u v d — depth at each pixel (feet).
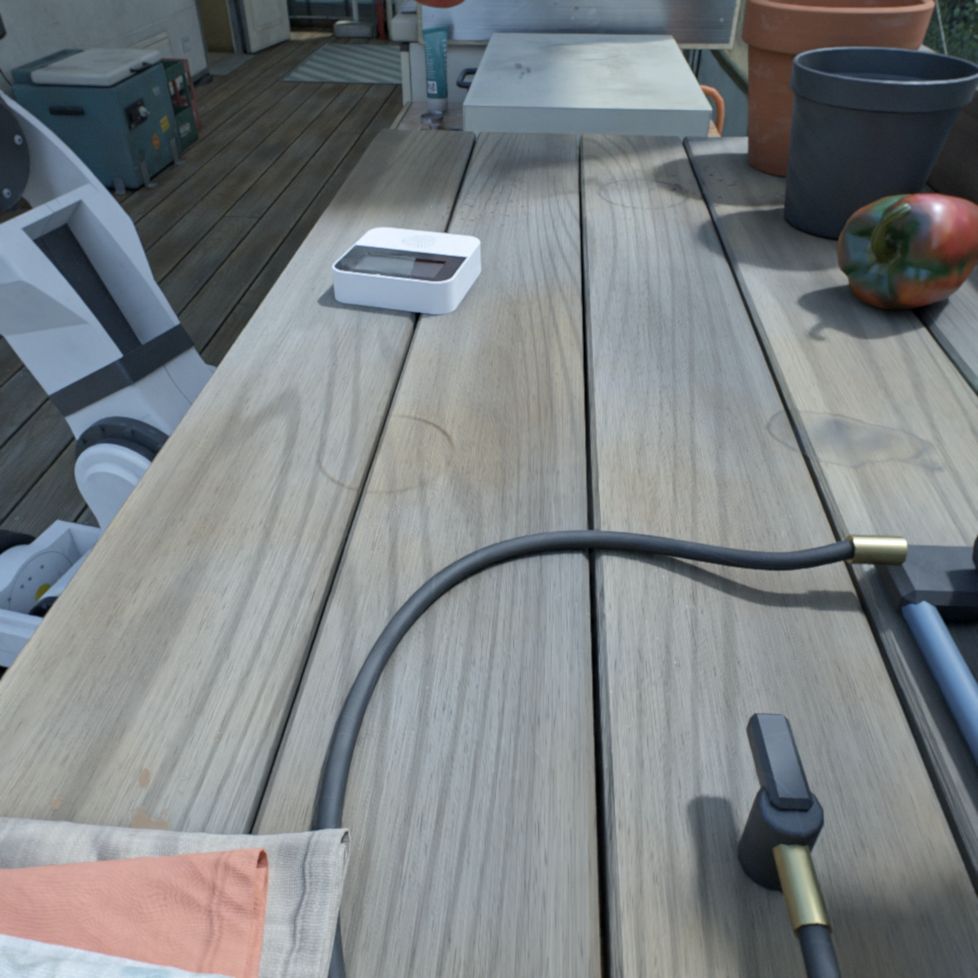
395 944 0.764
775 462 1.371
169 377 2.769
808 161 2.088
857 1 2.565
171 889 0.753
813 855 0.834
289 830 0.852
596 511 1.275
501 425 1.457
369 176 2.574
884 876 0.818
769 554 1.102
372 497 1.292
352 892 0.802
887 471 1.352
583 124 3.576
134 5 13.690
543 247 2.118
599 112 3.543
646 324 1.773
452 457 1.379
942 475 1.344
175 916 0.744
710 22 4.967
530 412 1.491
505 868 0.821
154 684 1.001
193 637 1.060
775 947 0.764
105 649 1.044
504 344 1.698
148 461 2.676
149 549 1.194
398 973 0.745
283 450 1.393
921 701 0.986
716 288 1.920
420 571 1.159
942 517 1.259
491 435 1.432
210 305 8.309
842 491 1.309
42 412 6.712
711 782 0.898
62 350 2.617
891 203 1.756
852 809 0.874
